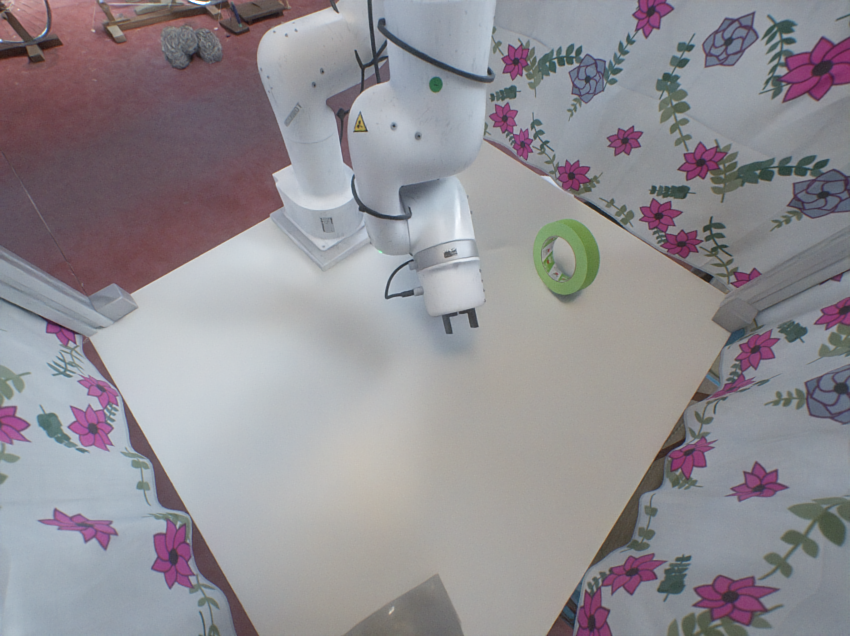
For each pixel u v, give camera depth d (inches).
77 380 15.62
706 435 17.02
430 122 9.81
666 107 19.66
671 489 16.09
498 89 26.44
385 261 23.01
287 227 23.15
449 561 15.10
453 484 16.60
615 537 29.15
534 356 20.13
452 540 15.48
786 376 15.36
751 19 15.37
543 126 25.72
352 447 17.20
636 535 15.72
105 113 86.09
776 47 15.24
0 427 11.23
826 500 9.82
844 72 14.35
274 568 14.67
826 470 10.74
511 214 25.75
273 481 16.28
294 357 19.37
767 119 16.77
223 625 13.14
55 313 17.12
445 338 20.42
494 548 15.41
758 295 20.68
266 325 20.26
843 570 8.52
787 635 8.01
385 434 17.58
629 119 21.29
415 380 19.06
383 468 16.80
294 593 14.30
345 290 21.72
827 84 14.85
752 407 15.14
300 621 13.88
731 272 22.74
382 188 11.27
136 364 18.72
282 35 13.67
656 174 22.01
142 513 13.77
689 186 20.88
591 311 21.87
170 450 16.72
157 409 17.62
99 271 63.30
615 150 23.07
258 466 16.56
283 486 16.20
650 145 21.36
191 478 16.17
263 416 17.71
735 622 9.02
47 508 10.67
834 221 17.52
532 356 20.13
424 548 15.28
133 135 82.50
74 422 14.17
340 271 22.42
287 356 19.38
